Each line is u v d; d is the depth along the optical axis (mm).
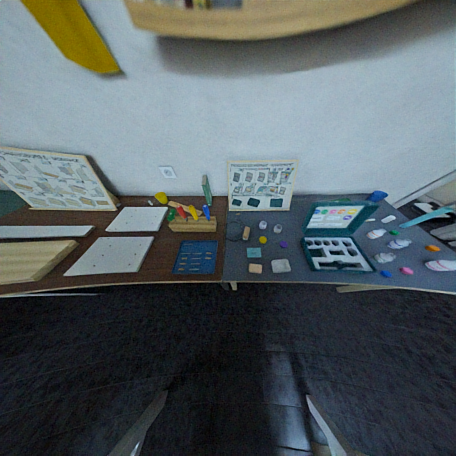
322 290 1236
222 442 823
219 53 465
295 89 527
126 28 451
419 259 659
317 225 694
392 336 1074
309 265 623
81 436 874
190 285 1271
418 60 515
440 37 491
